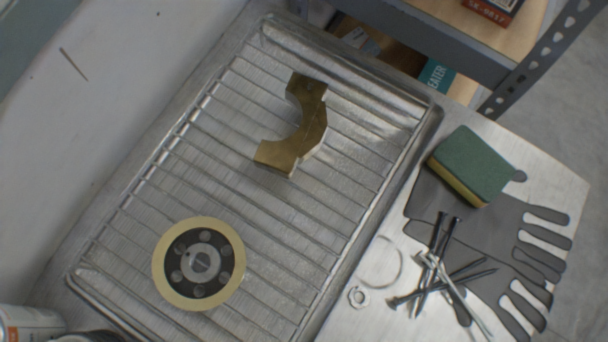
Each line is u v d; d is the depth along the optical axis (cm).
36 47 31.7
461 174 50.7
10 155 36.3
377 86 57.5
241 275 41.4
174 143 54.8
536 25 61.5
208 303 40.7
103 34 39.8
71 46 36.7
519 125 154.5
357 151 54.7
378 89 57.4
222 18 58.8
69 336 41.1
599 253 140.2
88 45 38.7
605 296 135.3
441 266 50.9
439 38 62.2
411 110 56.5
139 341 46.5
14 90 32.7
